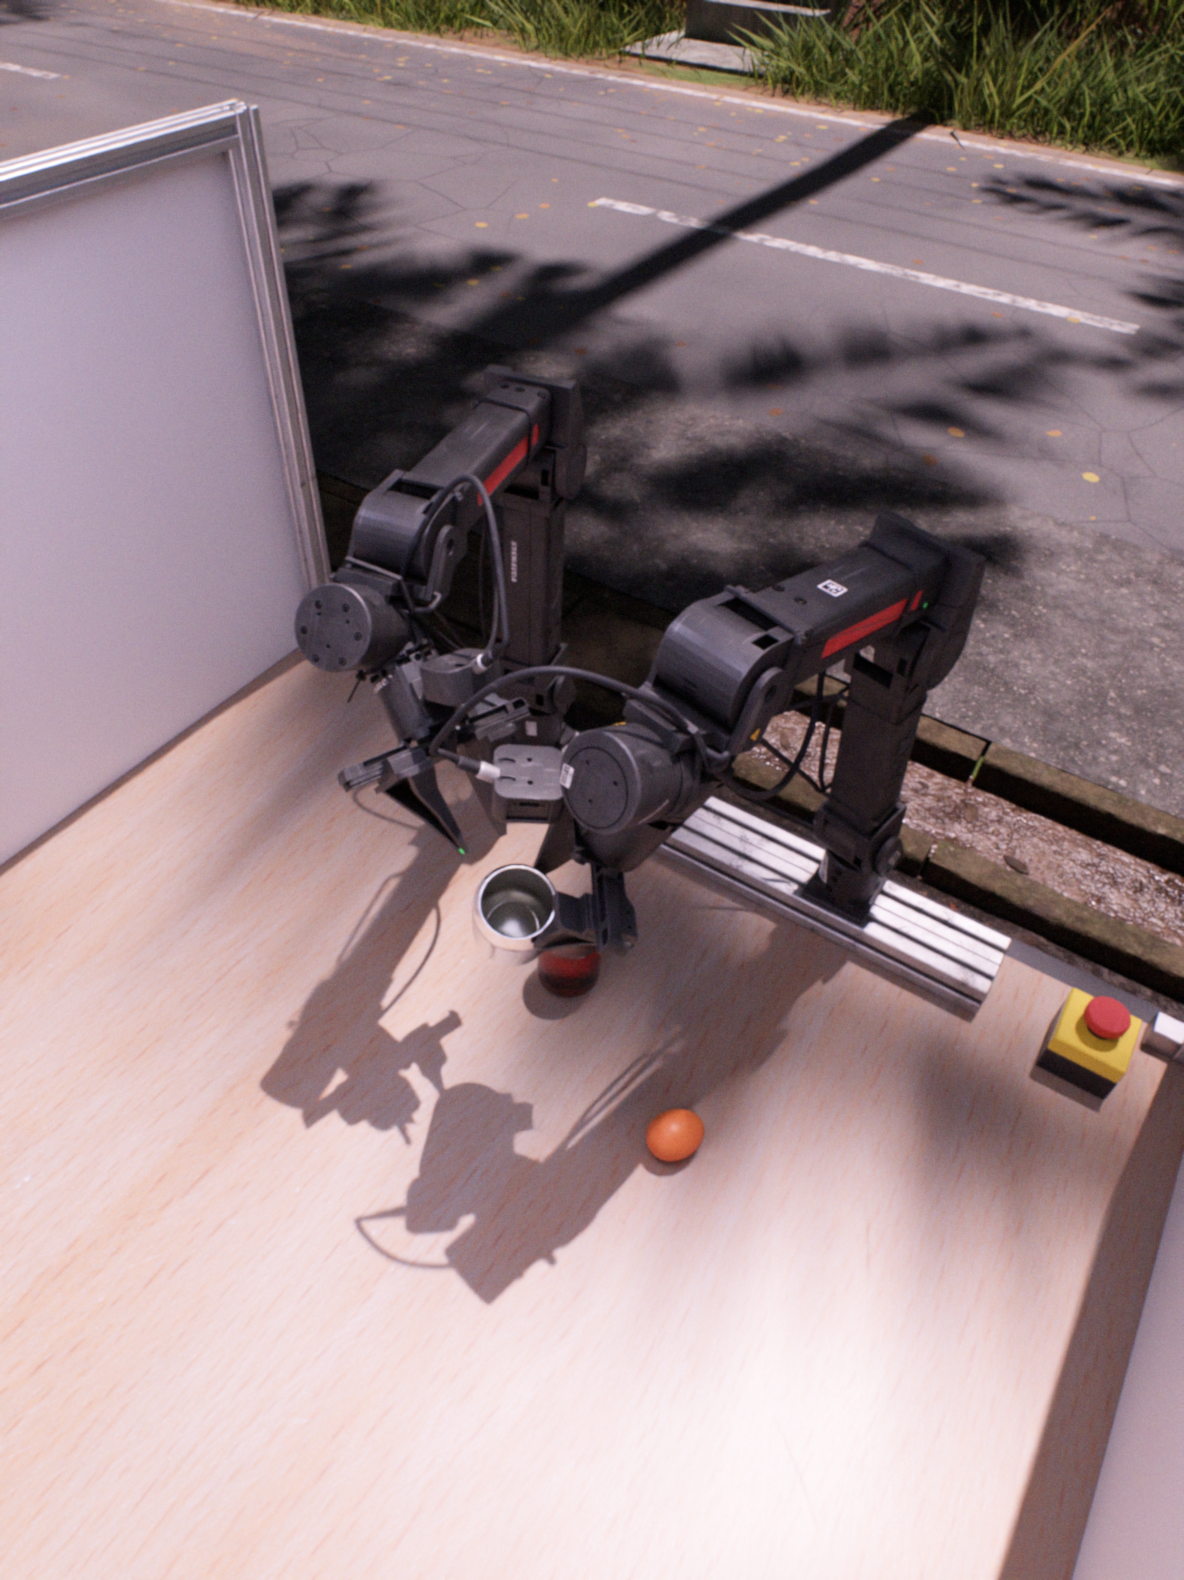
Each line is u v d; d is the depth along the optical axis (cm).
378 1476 76.8
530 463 91.1
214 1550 73.3
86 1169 92.5
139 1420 78.9
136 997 105.1
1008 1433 79.6
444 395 375.9
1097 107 664.5
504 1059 101.2
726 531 316.6
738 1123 97.1
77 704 116.4
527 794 66.1
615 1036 103.3
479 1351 82.9
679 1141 91.6
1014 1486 77.1
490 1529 74.6
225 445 118.9
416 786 77.3
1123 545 316.8
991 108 656.7
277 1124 96.0
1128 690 268.5
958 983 104.4
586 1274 87.3
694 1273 87.5
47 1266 86.6
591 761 61.2
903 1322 85.1
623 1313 85.2
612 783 60.4
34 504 101.7
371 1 888.5
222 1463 77.1
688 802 63.5
